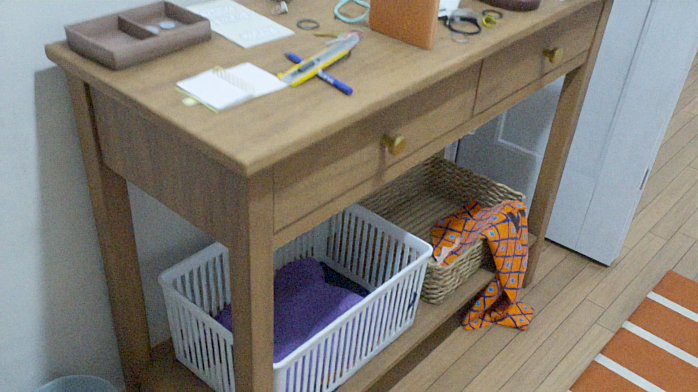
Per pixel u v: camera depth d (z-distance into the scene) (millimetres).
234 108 845
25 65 967
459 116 1138
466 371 1595
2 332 1130
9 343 1150
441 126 1106
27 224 1077
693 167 2385
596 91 1725
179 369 1326
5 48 938
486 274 1606
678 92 1645
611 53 1664
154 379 1304
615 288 1861
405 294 1422
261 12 1093
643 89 1646
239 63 944
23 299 1132
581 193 1861
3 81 954
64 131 1054
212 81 883
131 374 1308
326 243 1559
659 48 1586
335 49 955
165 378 1307
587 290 1847
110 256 1146
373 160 995
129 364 1294
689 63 1602
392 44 1032
